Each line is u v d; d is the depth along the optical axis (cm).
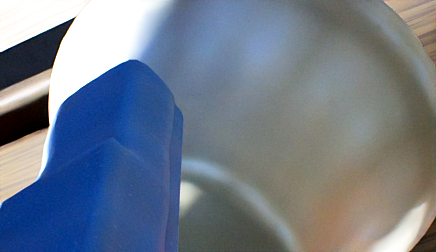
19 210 12.1
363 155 18.6
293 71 18.3
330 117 18.2
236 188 16.0
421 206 20.3
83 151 13.3
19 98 58.8
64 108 15.4
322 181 17.5
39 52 144.9
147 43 19.1
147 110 14.2
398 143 19.3
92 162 12.0
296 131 17.6
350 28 19.0
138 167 12.3
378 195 19.2
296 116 17.7
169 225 12.4
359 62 18.9
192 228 15.9
